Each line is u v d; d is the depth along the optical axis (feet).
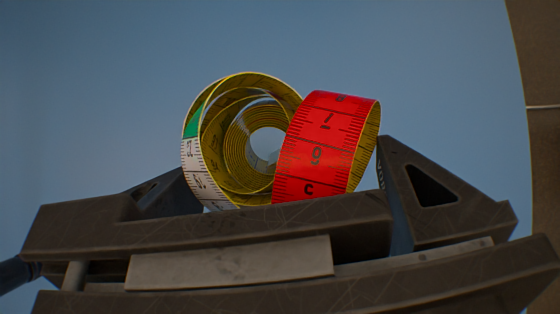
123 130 1.395
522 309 0.189
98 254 0.220
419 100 1.451
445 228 0.269
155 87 1.397
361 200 0.206
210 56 1.405
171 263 0.209
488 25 1.462
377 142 0.374
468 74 1.461
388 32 1.437
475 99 1.465
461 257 0.165
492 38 1.464
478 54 1.462
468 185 0.296
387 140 0.366
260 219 0.211
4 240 1.373
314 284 0.174
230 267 0.200
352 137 0.284
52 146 1.379
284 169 0.299
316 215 0.205
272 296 0.173
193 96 1.406
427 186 0.326
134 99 1.394
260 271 0.194
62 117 1.378
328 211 0.206
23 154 1.371
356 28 1.430
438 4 1.446
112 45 1.382
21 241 1.379
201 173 0.312
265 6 1.410
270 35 1.414
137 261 0.214
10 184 1.370
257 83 0.351
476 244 0.194
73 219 0.242
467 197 0.286
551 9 4.235
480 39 1.461
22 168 1.372
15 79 1.358
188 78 1.403
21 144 1.369
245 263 0.200
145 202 0.288
